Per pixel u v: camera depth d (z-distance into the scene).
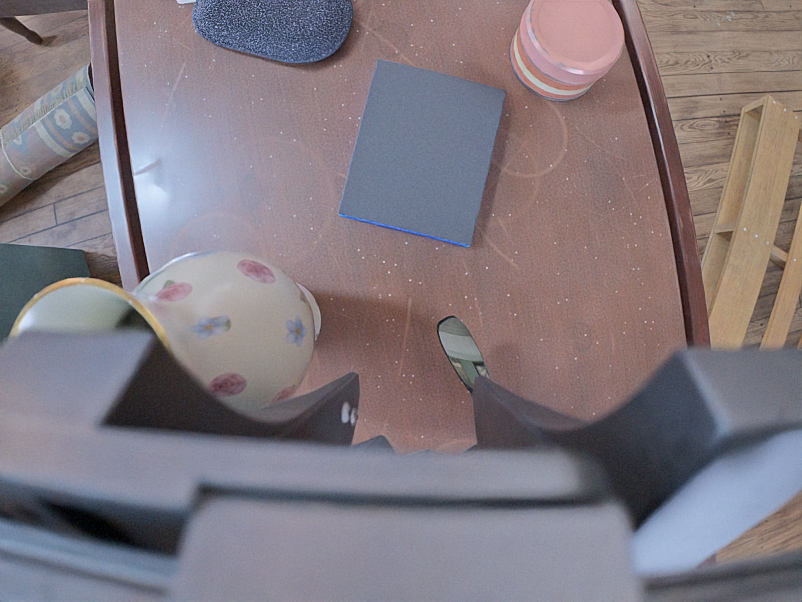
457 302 0.318
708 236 1.050
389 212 0.299
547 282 0.318
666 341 0.322
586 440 0.057
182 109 0.305
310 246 0.314
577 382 0.323
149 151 0.307
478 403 0.137
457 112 0.295
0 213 1.022
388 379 0.321
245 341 0.160
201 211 0.311
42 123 0.852
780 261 0.978
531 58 0.271
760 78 1.019
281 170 0.310
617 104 0.309
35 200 1.022
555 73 0.268
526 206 0.314
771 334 0.960
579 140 0.310
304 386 0.321
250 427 0.061
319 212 0.312
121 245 0.332
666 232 0.316
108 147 0.325
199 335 0.139
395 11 0.302
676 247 0.345
